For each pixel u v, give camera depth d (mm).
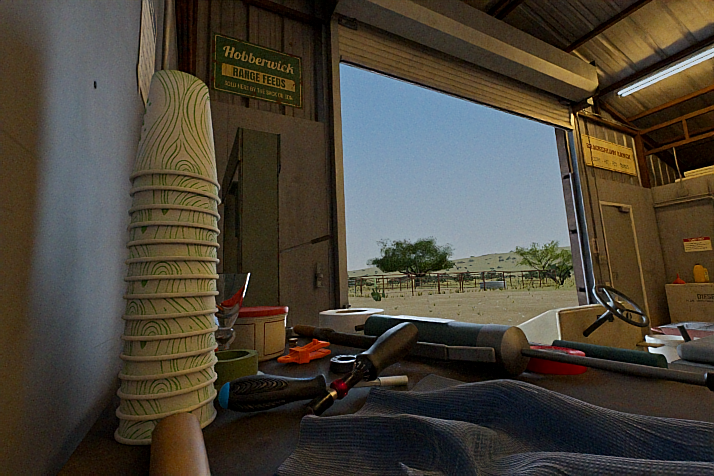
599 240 4620
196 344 285
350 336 535
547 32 4458
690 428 189
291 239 2560
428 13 3019
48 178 243
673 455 186
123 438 259
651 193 5604
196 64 2520
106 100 394
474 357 391
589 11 4097
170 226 284
